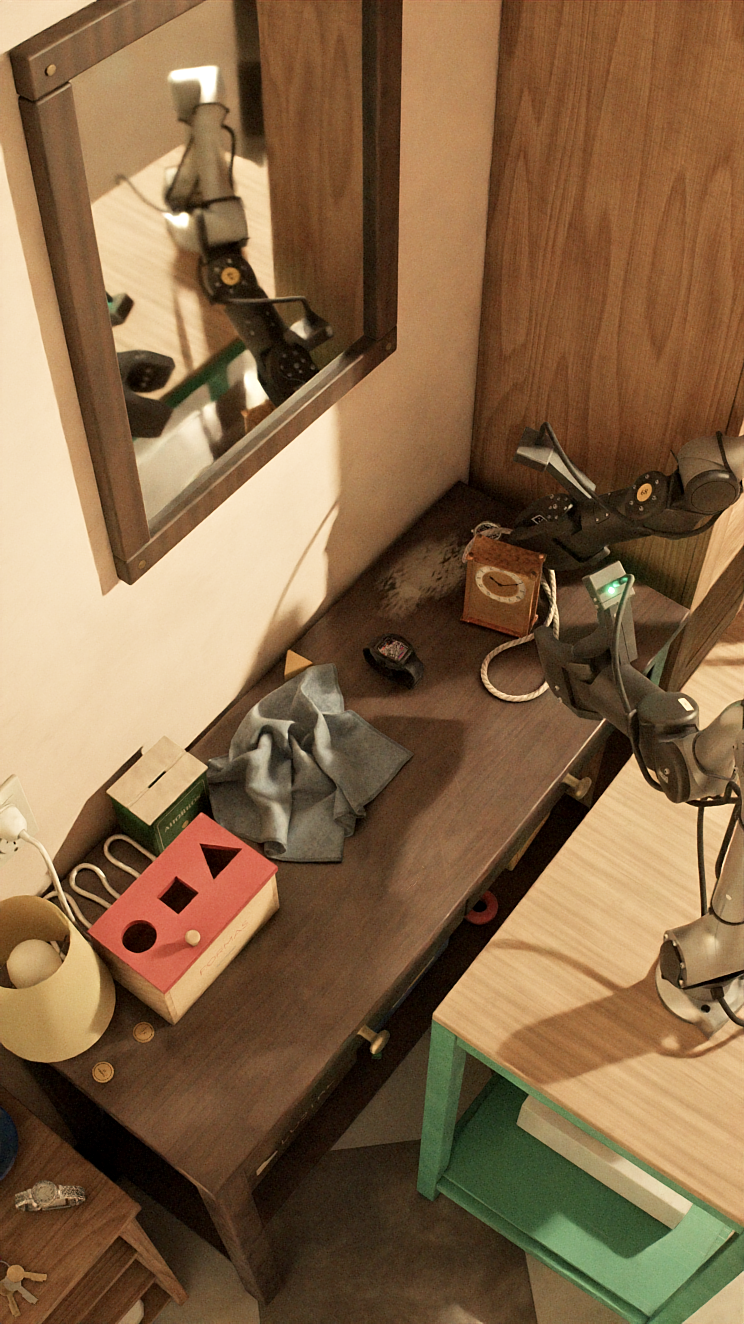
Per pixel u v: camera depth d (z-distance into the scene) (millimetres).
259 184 1290
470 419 2016
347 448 1745
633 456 1855
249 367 1444
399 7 1295
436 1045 1628
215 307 1338
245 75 1184
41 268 1120
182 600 1599
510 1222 2055
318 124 1314
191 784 1650
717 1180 1446
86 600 1434
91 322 1176
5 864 1562
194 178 1206
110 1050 1542
